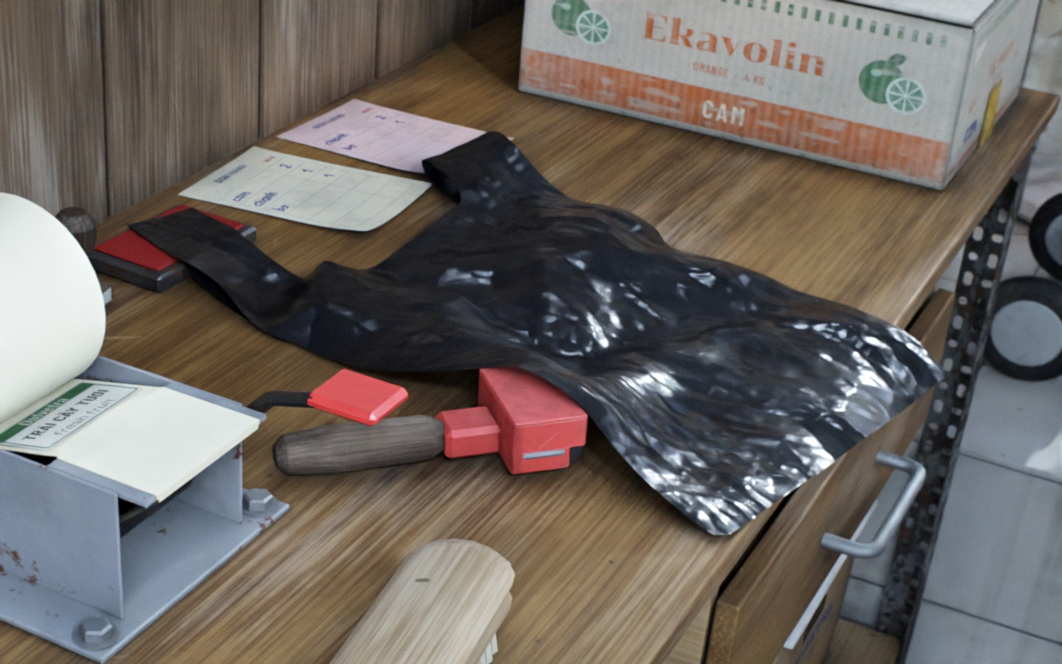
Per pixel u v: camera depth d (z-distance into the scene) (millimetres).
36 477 762
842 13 1264
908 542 1799
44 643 764
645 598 816
